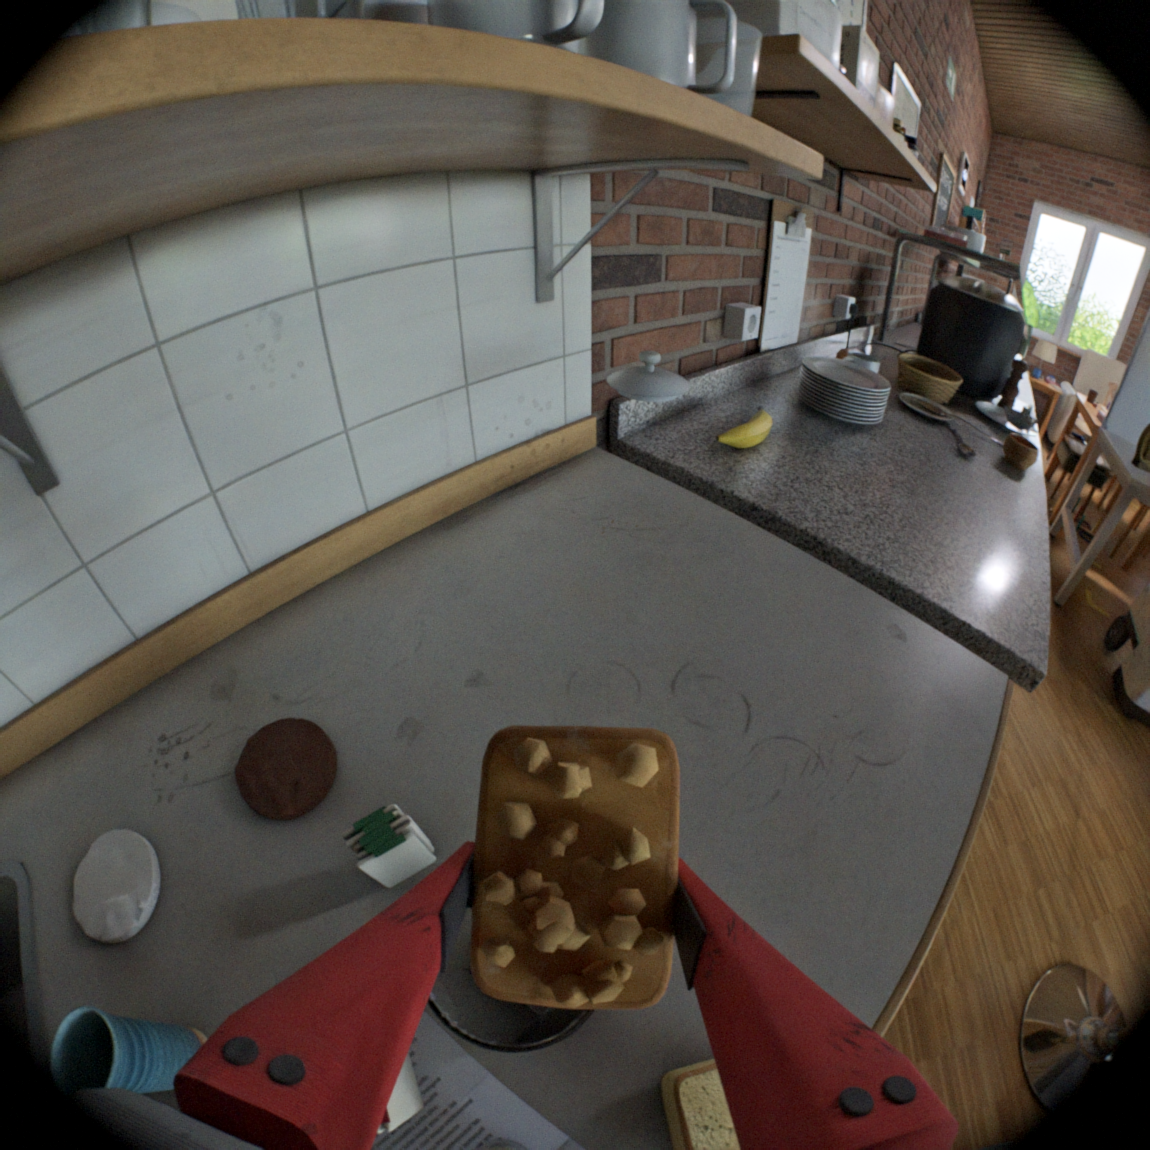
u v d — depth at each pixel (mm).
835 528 561
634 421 742
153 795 290
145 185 127
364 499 505
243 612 440
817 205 851
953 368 1060
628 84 156
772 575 497
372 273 382
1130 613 1219
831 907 242
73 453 258
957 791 288
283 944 223
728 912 85
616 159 337
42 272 180
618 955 95
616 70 148
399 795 321
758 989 56
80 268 200
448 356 490
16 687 268
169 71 61
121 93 57
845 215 971
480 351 515
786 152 253
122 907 204
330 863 274
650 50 187
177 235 243
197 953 203
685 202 600
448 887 92
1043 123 1785
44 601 275
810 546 562
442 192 377
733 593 478
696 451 709
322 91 97
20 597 255
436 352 477
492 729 368
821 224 904
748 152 240
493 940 95
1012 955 659
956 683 369
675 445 723
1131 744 997
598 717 376
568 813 113
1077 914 669
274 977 204
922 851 258
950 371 1027
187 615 391
